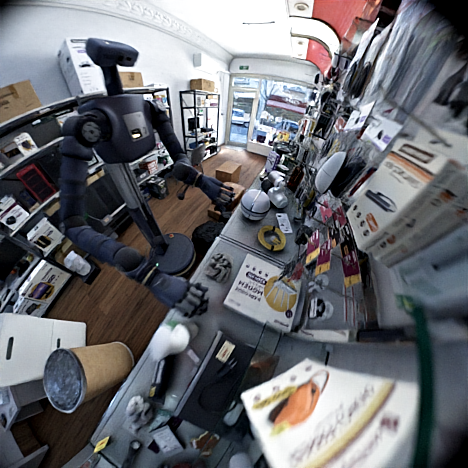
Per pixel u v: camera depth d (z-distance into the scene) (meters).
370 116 0.091
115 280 1.356
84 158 0.249
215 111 2.948
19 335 0.307
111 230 1.566
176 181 2.613
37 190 0.617
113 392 0.671
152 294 1.315
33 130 0.448
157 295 0.286
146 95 1.081
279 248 0.529
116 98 0.246
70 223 0.280
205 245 1.452
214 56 1.584
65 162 0.214
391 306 0.107
